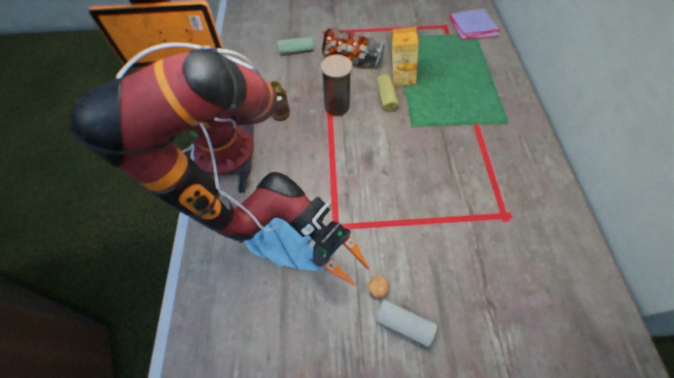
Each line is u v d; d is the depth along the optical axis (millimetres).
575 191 1153
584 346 919
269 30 1604
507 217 1110
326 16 1649
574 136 1257
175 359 920
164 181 600
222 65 522
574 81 1242
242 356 921
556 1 1313
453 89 1391
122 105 481
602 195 1143
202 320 968
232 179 1200
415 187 1171
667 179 920
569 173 1189
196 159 1199
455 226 1098
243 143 1224
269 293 1003
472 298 986
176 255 1068
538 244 1063
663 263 945
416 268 1032
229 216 758
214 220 729
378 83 1370
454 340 932
